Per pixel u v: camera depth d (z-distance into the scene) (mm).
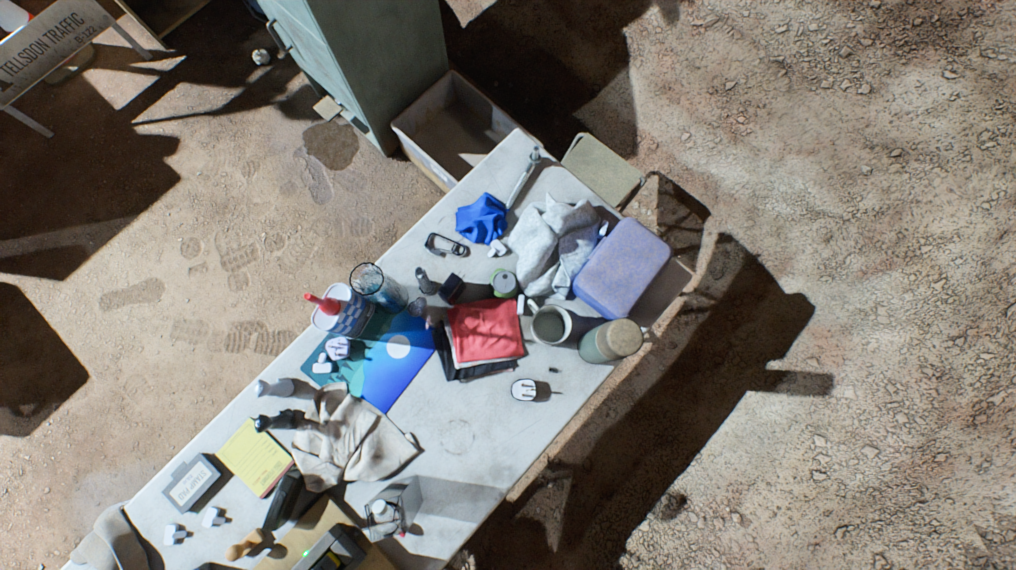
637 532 1192
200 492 889
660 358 1634
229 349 1695
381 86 1515
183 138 1886
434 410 952
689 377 1502
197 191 1835
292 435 933
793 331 1334
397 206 1840
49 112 1900
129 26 2004
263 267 1769
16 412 1623
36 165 1843
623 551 1185
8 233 1775
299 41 1415
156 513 893
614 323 736
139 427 1623
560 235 985
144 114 1907
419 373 968
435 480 921
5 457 1587
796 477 1039
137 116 1904
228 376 1673
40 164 1844
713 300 1651
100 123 1893
